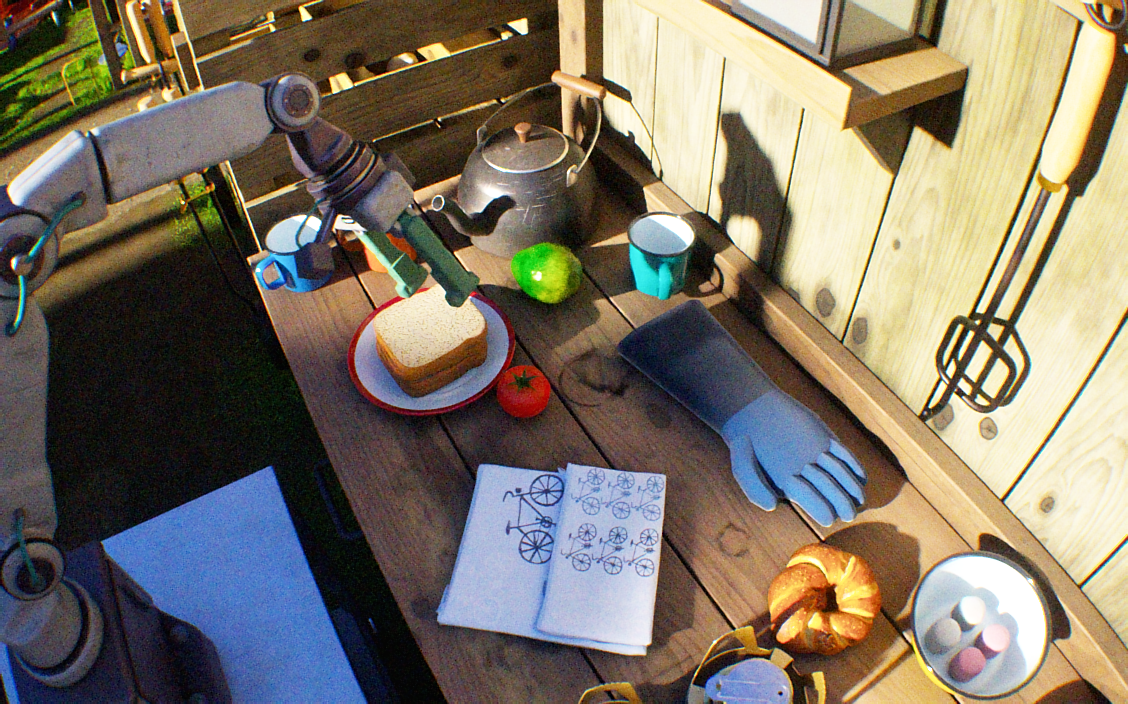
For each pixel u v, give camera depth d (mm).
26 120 3277
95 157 454
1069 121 411
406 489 780
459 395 847
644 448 806
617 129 1091
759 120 804
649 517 730
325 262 594
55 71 3602
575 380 872
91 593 670
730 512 750
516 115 1187
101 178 465
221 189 1485
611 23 981
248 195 1045
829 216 768
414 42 1010
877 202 697
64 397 2003
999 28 489
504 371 857
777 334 888
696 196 981
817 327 848
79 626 612
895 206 677
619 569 696
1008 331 608
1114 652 552
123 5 3113
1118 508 542
